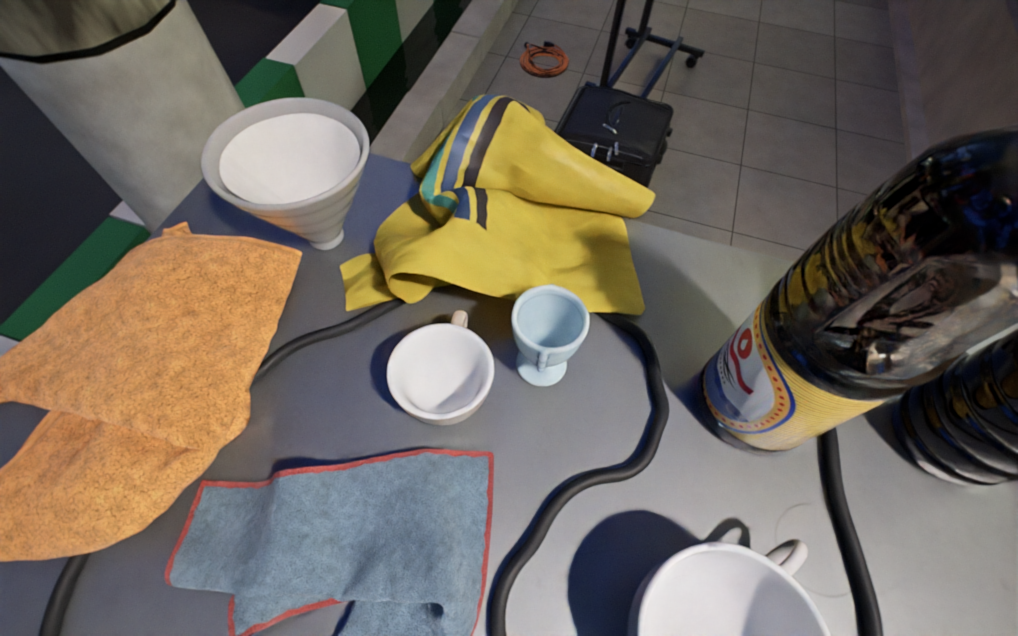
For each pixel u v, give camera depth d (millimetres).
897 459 347
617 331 393
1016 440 277
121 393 303
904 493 335
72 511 279
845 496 325
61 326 361
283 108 375
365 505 312
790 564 265
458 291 408
